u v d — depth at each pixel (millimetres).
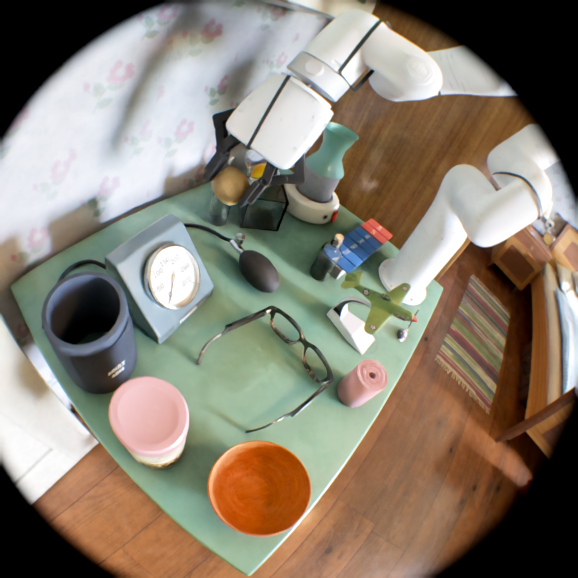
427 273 603
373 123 674
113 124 417
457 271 2266
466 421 1434
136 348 433
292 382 475
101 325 418
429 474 1201
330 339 543
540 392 1243
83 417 348
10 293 439
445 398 1489
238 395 439
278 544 322
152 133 502
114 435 350
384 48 254
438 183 655
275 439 415
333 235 721
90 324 406
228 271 568
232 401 431
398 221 779
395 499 1097
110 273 400
